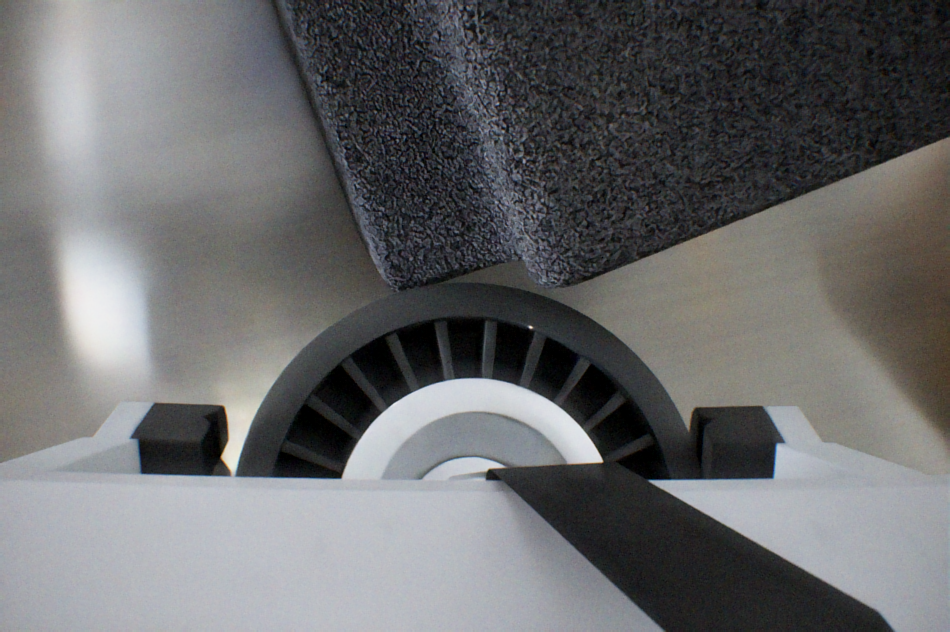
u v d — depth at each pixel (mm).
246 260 202
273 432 156
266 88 195
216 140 196
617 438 171
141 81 191
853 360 229
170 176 196
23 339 198
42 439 203
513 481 119
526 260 152
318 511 116
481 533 112
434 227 166
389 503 118
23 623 95
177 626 95
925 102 152
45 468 145
